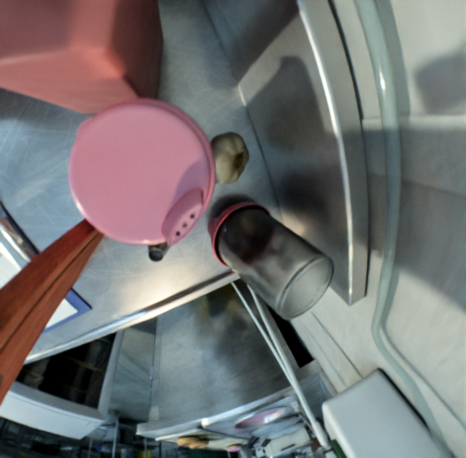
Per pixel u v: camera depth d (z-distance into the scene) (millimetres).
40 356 229
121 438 1871
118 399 1846
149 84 111
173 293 245
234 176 175
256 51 104
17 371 85
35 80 55
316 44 64
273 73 104
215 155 151
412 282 97
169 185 83
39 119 125
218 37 137
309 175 131
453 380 72
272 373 573
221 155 151
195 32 131
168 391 623
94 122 63
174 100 155
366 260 132
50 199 159
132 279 222
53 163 146
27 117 120
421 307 93
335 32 62
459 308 65
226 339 761
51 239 175
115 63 56
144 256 213
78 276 199
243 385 569
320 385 585
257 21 83
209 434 570
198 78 151
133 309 241
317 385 583
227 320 849
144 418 2240
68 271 102
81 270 190
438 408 85
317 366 522
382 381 150
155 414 546
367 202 108
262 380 563
